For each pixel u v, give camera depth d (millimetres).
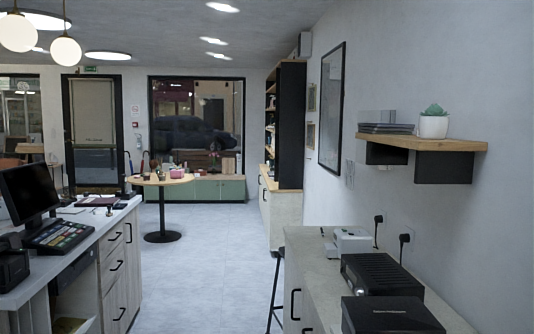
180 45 4200
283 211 3717
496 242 917
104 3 2617
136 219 2538
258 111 6280
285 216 3726
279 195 3691
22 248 1363
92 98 6043
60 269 1397
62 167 6140
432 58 1232
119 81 6044
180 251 3919
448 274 1129
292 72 3528
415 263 1344
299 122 3601
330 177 2613
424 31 1285
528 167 816
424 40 1285
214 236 4432
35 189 1584
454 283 1096
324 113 2763
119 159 6225
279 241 3759
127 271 2326
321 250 1579
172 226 4798
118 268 2149
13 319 1210
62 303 1862
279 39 3805
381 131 1278
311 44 3284
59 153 6138
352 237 1451
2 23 1609
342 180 2311
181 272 3391
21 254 1230
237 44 4106
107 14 2908
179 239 4299
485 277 957
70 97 6015
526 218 820
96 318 1887
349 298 934
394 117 1522
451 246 1115
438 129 1006
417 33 1336
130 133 6177
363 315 853
